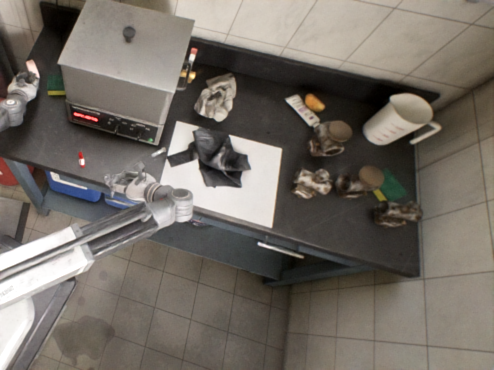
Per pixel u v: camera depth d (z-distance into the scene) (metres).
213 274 1.792
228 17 1.069
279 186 1.065
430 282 0.989
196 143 1.072
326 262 1.286
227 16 1.067
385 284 1.150
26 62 1.184
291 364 1.555
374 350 1.116
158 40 0.904
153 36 0.909
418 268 0.966
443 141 1.086
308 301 1.566
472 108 1.017
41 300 1.495
